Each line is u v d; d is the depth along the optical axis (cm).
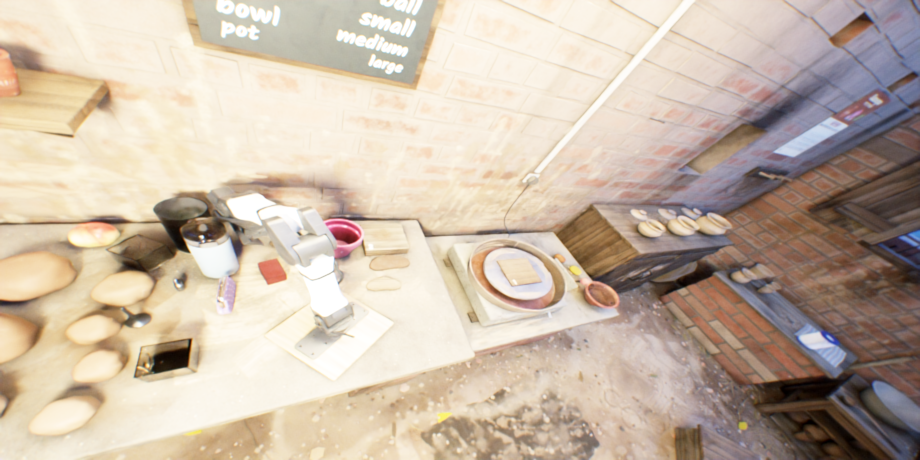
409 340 88.5
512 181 126.3
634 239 150.3
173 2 51.1
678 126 123.7
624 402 176.6
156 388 63.4
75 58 54.1
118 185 78.3
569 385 173.4
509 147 106.2
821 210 200.5
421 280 105.9
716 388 207.0
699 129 129.9
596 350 198.2
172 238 80.8
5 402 53.3
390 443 126.9
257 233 82.7
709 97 112.1
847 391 182.8
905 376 186.0
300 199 101.3
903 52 120.0
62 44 52.0
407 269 107.5
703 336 233.4
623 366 195.6
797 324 205.6
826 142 179.2
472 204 133.8
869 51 113.8
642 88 98.8
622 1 71.4
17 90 47.8
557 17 70.6
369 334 84.8
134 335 68.8
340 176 97.0
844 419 173.1
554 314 133.7
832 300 209.8
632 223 162.7
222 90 65.2
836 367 183.3
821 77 120.4
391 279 100.7
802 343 189.3
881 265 191.7
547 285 123.9
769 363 201.4
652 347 216.3
